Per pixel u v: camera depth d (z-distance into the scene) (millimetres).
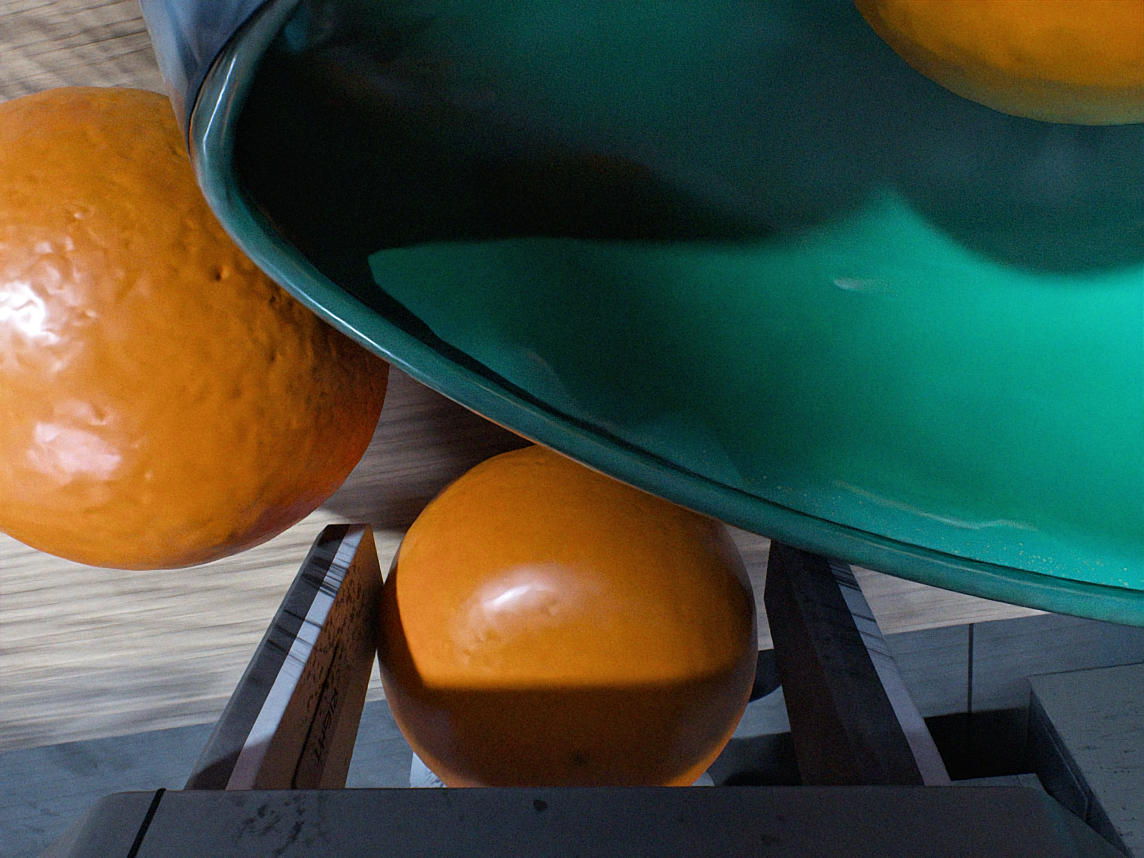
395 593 135
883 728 97
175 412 95
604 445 104
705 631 127
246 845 75
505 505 131
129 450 94
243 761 95
